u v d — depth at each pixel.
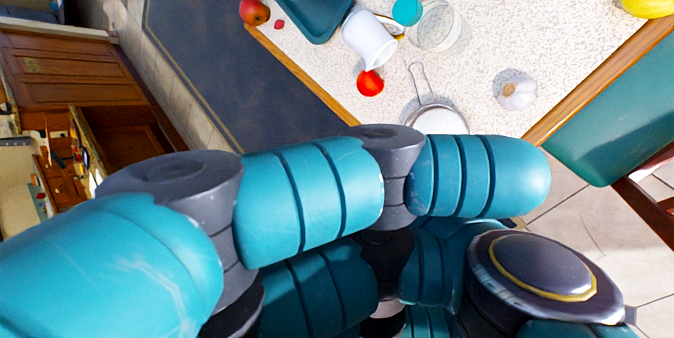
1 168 3.578
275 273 0.079
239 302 0.070
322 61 0.644
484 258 0.076
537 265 0.069
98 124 2.708
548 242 0.078
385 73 0.554
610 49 0.358
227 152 0.067
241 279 0.060
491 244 0.081
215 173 0.056
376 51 0.490
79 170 2.651
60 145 2.596
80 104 2.497
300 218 0.061
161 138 3.048
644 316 0.936
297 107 1.749
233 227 0.055
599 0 0.355
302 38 0.668
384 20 0.518
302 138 1.775
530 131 0.426
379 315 0.093
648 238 0.895
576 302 0.063
